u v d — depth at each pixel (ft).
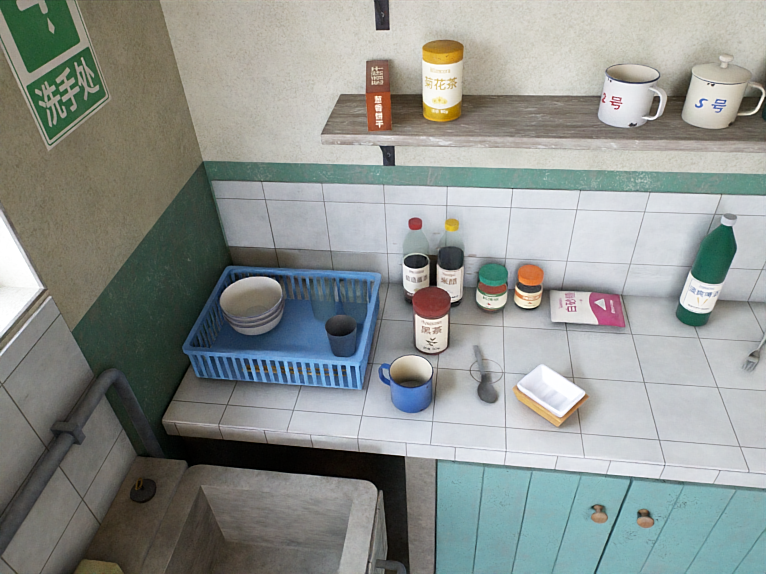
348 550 3.377
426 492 4.503
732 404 4.030
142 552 3.386
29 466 2.913
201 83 4.262
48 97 2.938
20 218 2.802
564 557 4.721
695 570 4.575
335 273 4.764
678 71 3.768
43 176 2.939
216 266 5.033
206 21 3.971
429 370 4.110
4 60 2.658
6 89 2.678
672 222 4.440
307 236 4.995
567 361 4.401
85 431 3.337
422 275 4.738
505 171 4.382
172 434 4.249
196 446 4.527
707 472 3.697
